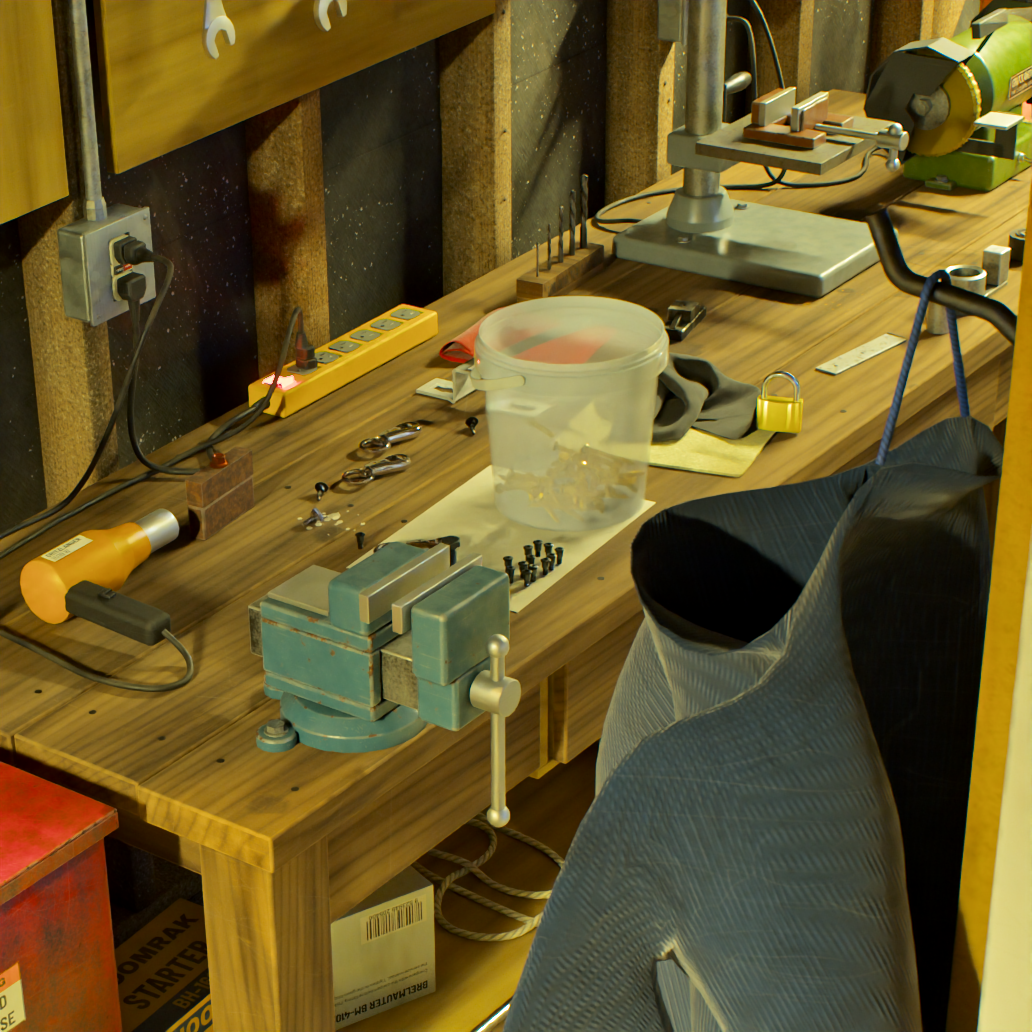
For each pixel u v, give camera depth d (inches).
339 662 95.83
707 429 118.37
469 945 130.40
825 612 45.35
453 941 130.80
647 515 111.86
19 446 121.39
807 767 45.19
